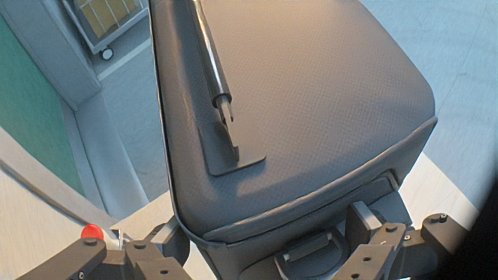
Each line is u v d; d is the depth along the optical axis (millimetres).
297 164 114
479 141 857
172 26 198
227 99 134
